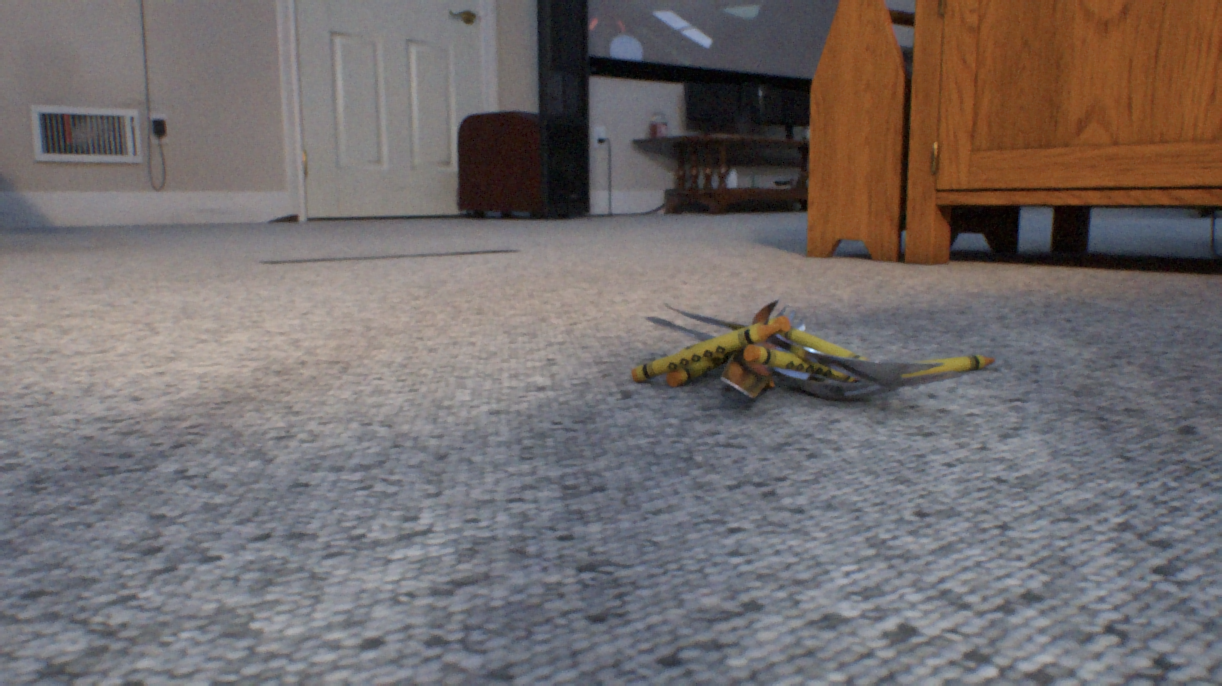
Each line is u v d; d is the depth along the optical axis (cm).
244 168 387.2
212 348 65.0
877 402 46.8
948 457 37.0
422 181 436.4
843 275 119.8
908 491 32.8
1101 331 70.2
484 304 90.4
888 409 45.3
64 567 26.6
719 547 27.7
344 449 38.8
